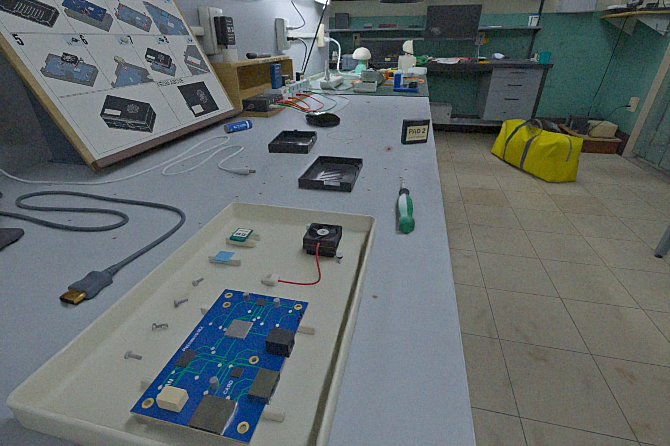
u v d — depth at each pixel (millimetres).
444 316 243
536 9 3317
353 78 1671
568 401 1023
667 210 2147
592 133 3212
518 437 932
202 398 176
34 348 220
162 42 687
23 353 216
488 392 1051
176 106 668
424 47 3692
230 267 292
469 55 3629
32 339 227
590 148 3210
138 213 391
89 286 260
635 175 2695
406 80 1638
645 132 2991
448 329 232
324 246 294
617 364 1138
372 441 168
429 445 166
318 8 1954
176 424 165
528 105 3121
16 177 498
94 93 517
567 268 1614
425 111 931
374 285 274
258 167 530
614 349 1193
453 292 266
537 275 1568
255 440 165
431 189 448
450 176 2704
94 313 248
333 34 3842
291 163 546
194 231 353
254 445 163
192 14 892
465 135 3848
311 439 166
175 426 172
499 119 3233
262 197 429
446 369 204
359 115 888
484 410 1000
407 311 247
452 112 3934
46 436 171
